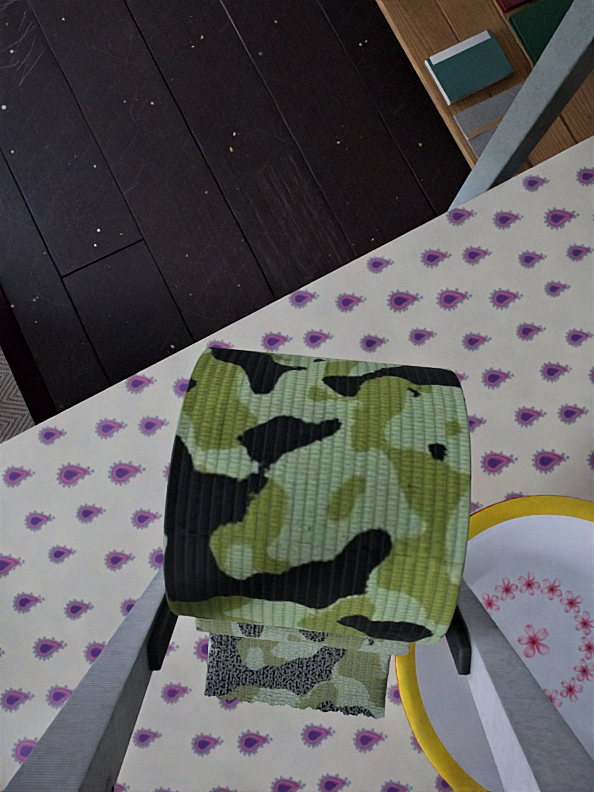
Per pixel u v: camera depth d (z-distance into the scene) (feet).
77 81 4.662
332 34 4.709
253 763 1.423
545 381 1.546
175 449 0.322
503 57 3.923
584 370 1.550
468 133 3.868
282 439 0.323
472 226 1.605
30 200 4.530
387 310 1.574
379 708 0.526
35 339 4.382
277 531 0.315
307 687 0.530
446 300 1.577
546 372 1.550
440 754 1.279
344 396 0.341
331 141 4.587
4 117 4.623
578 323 1.567
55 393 4.327
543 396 1.541
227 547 0.319
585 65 2.674
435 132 4.594
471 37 3.944
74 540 1.495
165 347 4.370
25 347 4.360
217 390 0.341
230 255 4.465
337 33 4.711
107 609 1.472
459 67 3.915
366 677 0.526
